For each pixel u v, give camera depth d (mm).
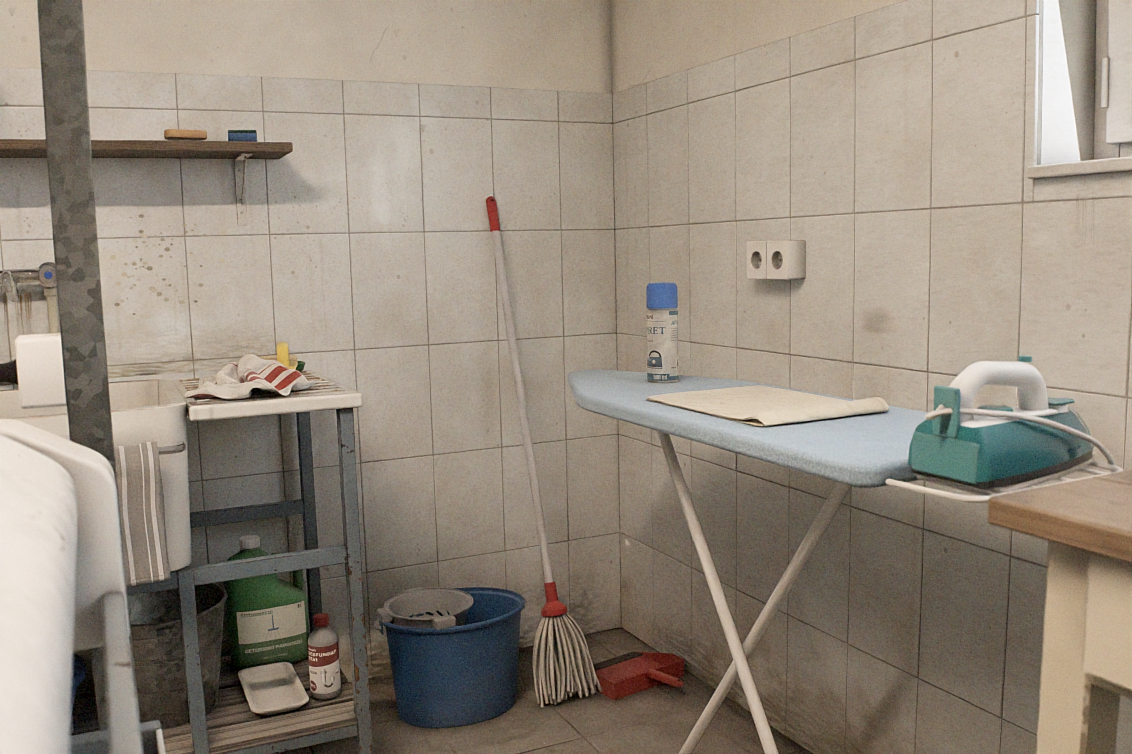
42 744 419
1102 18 1606
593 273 2862
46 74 1129
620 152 2810
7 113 2178
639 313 2785
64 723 478
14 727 408
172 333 2384
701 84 2422
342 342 2567
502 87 2682
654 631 2846
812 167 2079
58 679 505
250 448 2494
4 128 2179
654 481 2782
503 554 2832
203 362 2422
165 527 1895
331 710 2149
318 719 2107
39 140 2055
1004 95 1626
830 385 2083
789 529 2246
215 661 2137
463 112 2642
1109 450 1503
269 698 2208
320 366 2550
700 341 2517
